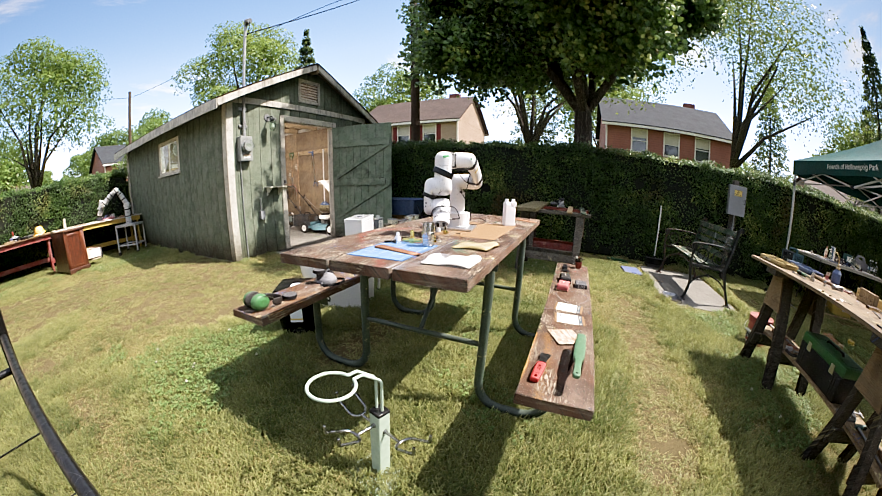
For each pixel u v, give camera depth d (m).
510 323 2.308
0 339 0.414
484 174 5.409
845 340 1.337
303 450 1.221
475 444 1.271
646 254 4.395
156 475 1.029
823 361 0.758
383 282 3.301
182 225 5.001
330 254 1.263
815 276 0.969
